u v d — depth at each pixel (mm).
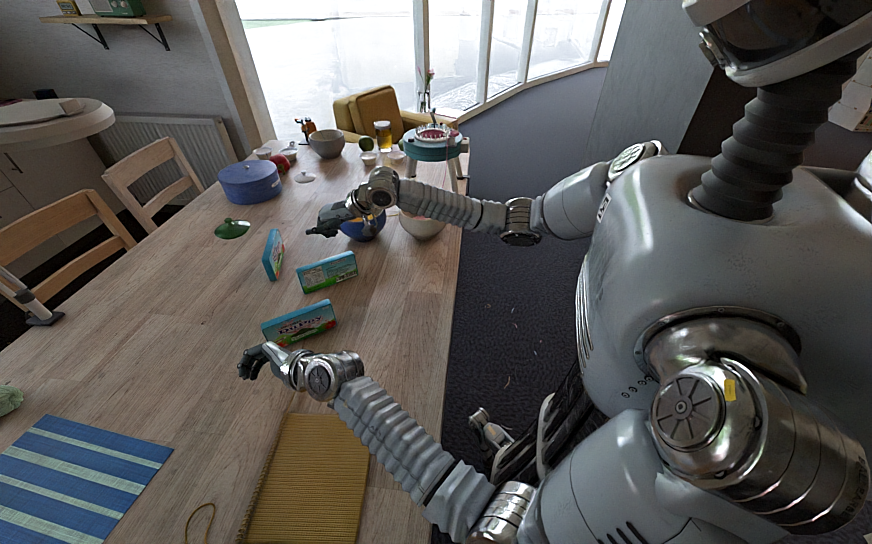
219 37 1841
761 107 302
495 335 1757
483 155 3444
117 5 1670
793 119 287
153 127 2102
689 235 317
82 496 569
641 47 2137
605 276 397
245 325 843
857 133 3924
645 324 321
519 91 5226
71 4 1717
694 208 363
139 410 681
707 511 240
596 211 610
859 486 216
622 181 454
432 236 1089
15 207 1897
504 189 2916
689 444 240
